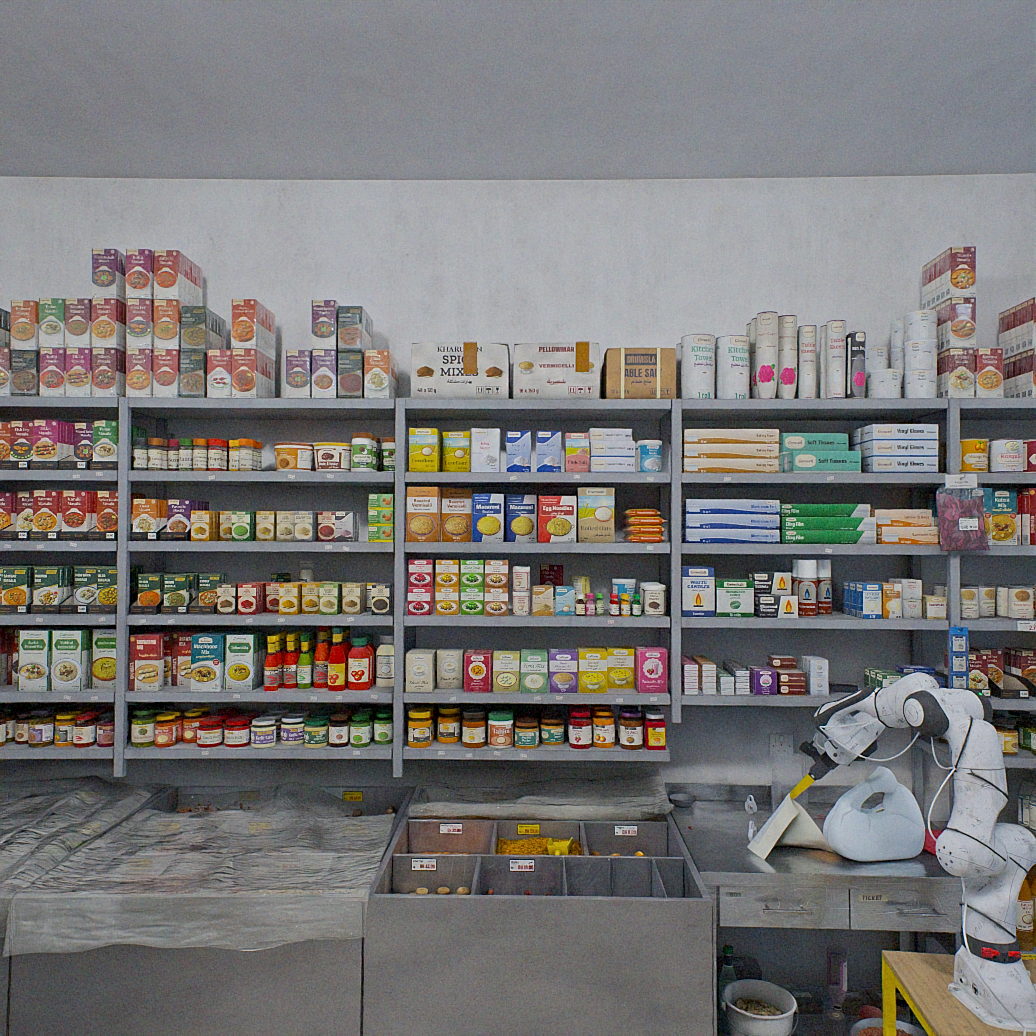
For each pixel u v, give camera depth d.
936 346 2.985
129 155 3.128
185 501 3.035
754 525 2.963
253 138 2.978
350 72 2.550
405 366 3.299
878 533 2.989
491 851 2.618
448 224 3.303
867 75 2.566
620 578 3.165
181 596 3.002
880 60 2.488
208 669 2.984
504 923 2.269
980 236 3.266
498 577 2.973
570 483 3.023
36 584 3.012
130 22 2.325
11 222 3.333
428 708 3.065
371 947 2.274
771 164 3.165
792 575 3.055
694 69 2.526
